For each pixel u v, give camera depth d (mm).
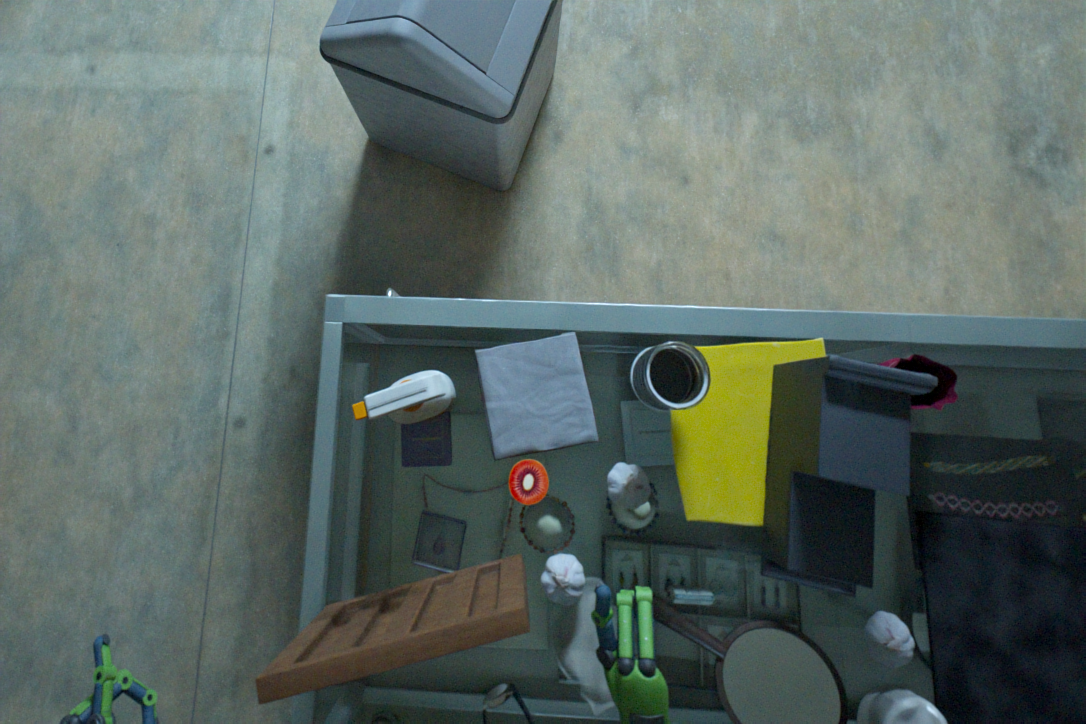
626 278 2164
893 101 2277
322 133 2350
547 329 1247
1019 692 1047
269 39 2459
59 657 1955
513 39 1674
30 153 2386
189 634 1954
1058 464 1324
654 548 1517
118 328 2203
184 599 1979
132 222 2298
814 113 2279
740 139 2268
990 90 2270
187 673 1927
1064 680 1048
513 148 1989
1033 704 1042
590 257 2187
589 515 1546
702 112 2300
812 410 1015
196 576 1994
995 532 1107
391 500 1575
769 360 1202
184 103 2408
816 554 1019
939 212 2169
